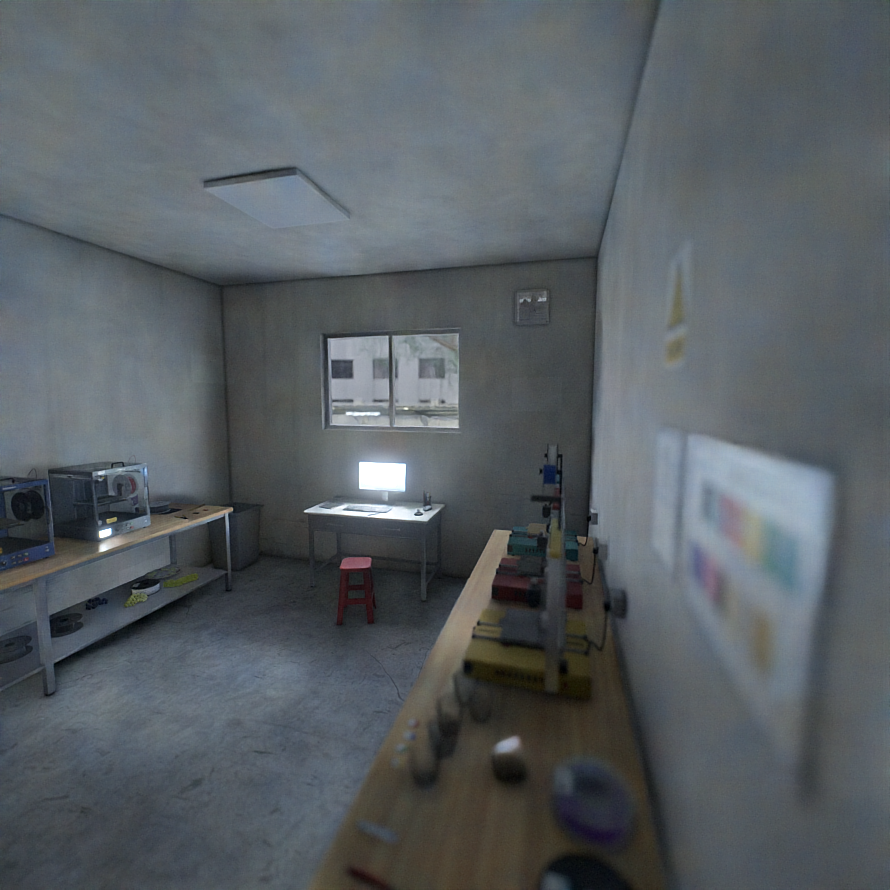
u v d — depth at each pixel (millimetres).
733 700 638
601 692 1486
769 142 572
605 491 2526
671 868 938
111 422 3600
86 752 2179
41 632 2544
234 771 2070
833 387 422
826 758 417
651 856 956
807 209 477
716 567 695
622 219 2091
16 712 2454
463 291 4026
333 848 971
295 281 4464
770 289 558
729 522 647
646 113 1509
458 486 4218
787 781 485
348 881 905
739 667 597
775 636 502
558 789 1044
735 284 674
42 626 2541
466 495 4205
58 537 3108
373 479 4244
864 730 367
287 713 2450
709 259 800
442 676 1570
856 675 379
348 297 4329
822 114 454
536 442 3983
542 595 1582
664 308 1152
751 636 563
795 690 457
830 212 435
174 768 2086
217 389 4694
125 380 3705
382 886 888
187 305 4293
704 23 871
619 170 2273
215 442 4687
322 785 1996
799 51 503
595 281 3724
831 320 429
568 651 1579
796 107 506
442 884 900
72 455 3319
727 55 736
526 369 3945
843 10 423
